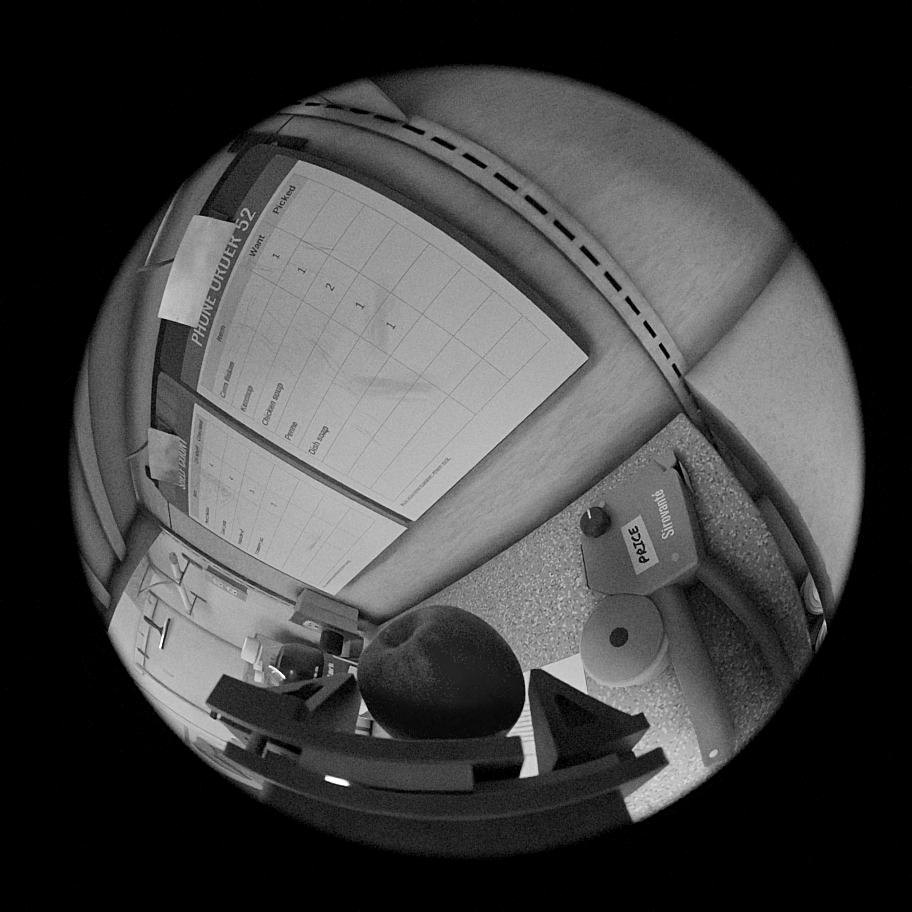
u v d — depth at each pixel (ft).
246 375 0.669
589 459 0.966
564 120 0.334
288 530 1.058
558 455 0.953
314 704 0.213
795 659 0.199
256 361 0.649
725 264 0.524
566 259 0.595
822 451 0.295
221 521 1.043
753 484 1.099
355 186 0.419
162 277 0.457
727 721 0.230
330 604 1.522
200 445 0.797
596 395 0.823
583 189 0.473
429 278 0.568
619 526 0.694
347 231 0.485
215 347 0.604
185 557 1.759
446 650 0.290
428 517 1.113
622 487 0.743
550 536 1.037
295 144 0.324
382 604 1.567
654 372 0.771
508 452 0.941
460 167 0.436
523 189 0.470
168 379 0.631
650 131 0.285
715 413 0.663
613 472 0.946
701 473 0.672
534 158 0.429
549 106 0.303
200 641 3.132
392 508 0.978
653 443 0.858
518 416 0.782
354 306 0.595
